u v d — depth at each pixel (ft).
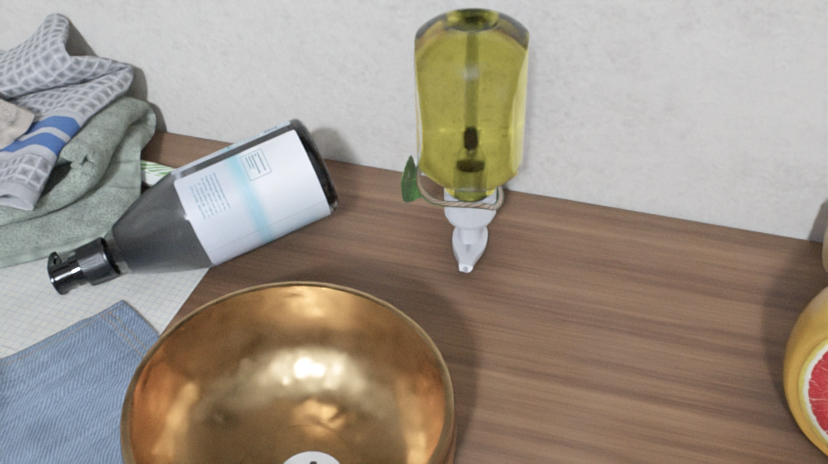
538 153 2.025
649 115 1.892
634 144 1.947
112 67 2.048
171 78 2.151
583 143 1.978
